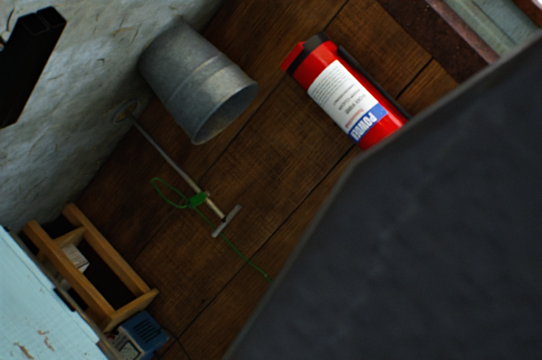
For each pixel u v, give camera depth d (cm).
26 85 207.2
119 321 358.1
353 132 300.7
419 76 305.2
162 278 366.7
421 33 301.5
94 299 350.2
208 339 364.1
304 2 316.2
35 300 179.0
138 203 363.5
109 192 368.1
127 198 365.1
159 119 350.8
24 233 363.0
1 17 234.6
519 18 305.3
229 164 342.5
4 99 204.9
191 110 306.5
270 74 327.4
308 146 327.5
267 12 322.6
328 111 303.7
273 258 343.7
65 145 325.6
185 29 313.8
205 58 308.7
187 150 348.7
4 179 311.0
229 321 358.1
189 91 306.0
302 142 328.1
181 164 351.2
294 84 324.5
